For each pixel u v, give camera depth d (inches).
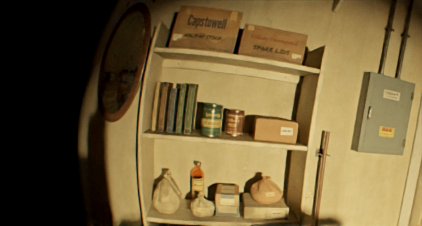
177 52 31.66
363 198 71.21
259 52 40.88
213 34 35.38
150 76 30.63
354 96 63.79
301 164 51.17
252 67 47.87
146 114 32.09
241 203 52.08
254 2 45.71
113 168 33.14
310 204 62.99
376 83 62.12
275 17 49.20
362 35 61.35
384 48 64.14
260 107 52.09
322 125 60.83
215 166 48.78
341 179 66.42
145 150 33.37
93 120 26.58
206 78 44.20
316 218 61.51
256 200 48.42
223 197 43.59
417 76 72.89
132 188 37.17
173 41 31.13
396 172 75.59
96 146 28.47
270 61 41.45
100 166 29.98
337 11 56.46
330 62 58.59
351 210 69.86
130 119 35.06
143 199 31.80
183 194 45.27
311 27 54.17
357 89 63.83
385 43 63.93
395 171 75.32
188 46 33.18
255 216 46.64
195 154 45.81
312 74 49.60
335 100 61.32
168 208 36.36
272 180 56.64
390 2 63.30
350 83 62.48
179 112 36.48
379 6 61.92
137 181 37.96
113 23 23.40
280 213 49.02
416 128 75.68
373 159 70.48
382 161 72.19
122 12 24.77
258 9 46.66
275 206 49.13
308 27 53.80
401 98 66.90
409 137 75.63
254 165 53.72
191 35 32.96
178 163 43.79
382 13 62.84
